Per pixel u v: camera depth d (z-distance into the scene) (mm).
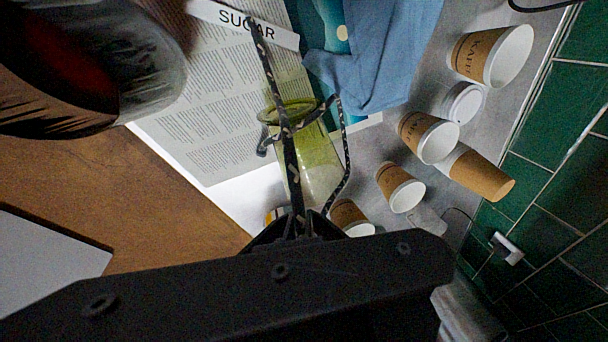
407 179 337
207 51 188
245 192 296
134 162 923
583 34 276
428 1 250
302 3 199
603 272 372
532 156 405
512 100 383
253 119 241
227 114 226
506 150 454
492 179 337
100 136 819
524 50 271
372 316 72
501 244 564
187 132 218
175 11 165
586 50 279
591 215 353
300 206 112
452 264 59
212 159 247
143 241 1163
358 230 395
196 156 236
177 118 207
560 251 433
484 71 262
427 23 262
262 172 290
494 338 469
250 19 179
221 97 214
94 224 996
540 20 300
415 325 70
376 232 522
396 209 369
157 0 158
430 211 535
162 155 221
